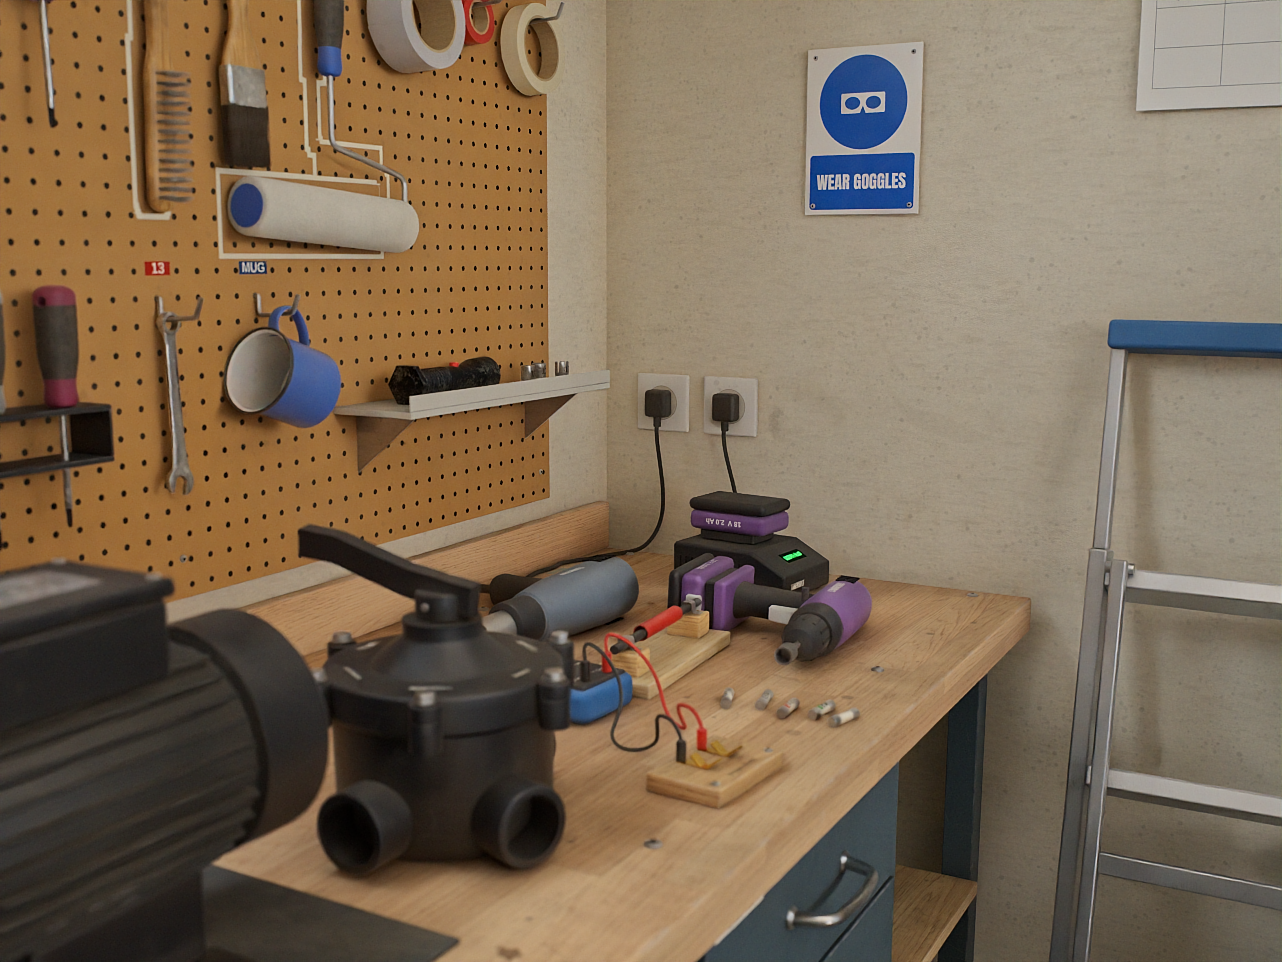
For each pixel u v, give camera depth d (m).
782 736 1.235
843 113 1.814
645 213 1.988
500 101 1.719
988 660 1.571
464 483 1.717
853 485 1.890
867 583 1.823
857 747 1.207
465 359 1.698
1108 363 1.701
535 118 1.791
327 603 1.506
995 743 1.841
